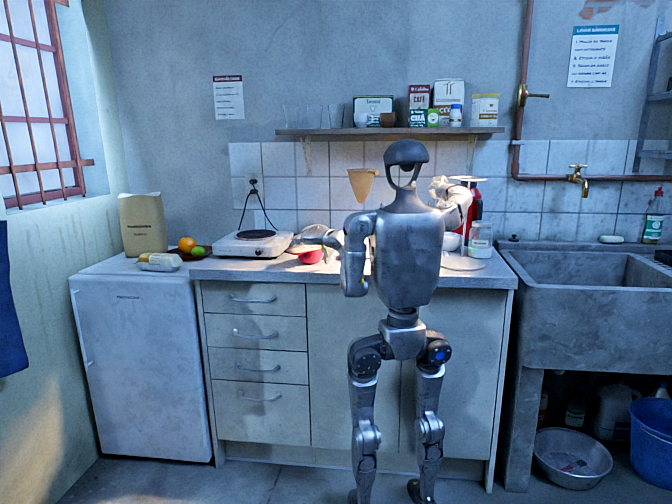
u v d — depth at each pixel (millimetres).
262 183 1993
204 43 1877
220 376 1727
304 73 1860
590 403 2113
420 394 1521
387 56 1799
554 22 1688
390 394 1651
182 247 1912
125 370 1757
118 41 1921
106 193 1971
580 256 1833
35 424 1589
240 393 1720
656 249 1817
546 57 1725
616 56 1693
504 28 1716
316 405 1707
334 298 1571
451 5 1717
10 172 1518
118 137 2013
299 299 1590
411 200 1258
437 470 1563
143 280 1635
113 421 1838
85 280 1664
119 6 1879
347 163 1943
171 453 1846
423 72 1799
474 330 1537
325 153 1943
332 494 1723
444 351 1424
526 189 1876
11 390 1485
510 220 1921
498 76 1767
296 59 1848
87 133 1903
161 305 1651
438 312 1535
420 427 1517
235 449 1899
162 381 1748
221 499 1705
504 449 1765
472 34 1736
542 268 1866
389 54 1796
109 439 1869
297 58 1846
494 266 1552
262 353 1673
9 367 1332
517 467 1683
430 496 1619
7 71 2022
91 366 1773
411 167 1248
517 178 1838
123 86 1974
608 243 1856
